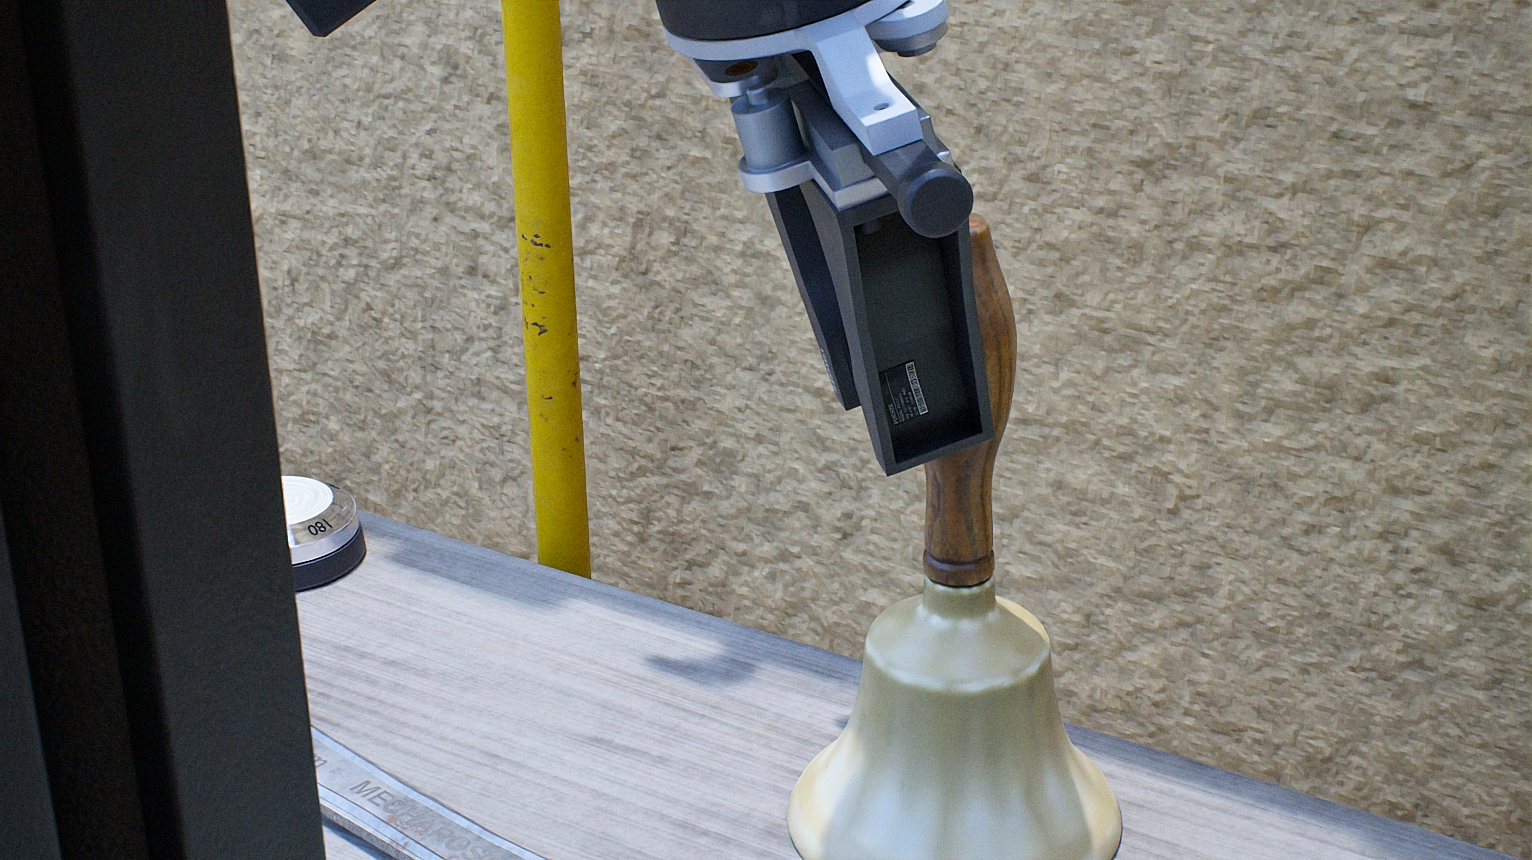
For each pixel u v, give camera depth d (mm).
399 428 833
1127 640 703
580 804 615
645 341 758
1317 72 607
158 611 108
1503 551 629
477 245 781
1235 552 672
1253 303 640
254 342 112
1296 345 638
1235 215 634
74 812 117
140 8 100
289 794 121
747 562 770
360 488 855
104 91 99
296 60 793
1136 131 640
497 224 773
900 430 535
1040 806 577
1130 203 649
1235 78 619
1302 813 605
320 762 621
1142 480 680
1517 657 638
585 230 754
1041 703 576
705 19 483
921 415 534
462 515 832
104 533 107
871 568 744
